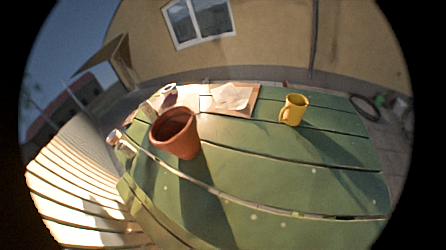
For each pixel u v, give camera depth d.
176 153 0.294
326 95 0.388
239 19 1.323
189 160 0.351
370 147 0.149
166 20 1.733
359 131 0.205
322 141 0.257
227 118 0.451
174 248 0.298
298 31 1.054
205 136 0.411
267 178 0.249
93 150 0.990
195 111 0.537
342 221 0.090
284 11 0.936
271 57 1.598
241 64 1.963
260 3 0.994
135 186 0.594
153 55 2.619
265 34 1.350
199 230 0.189
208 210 0.225
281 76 1.757
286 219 0.160
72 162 0.395
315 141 0.268
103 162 1.005
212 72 2.384
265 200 0.210
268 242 0.135
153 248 0.334
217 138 0.390
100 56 2.271
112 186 0.708
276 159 0.297
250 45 1.607
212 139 0.393
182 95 0.717
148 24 1.845
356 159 0.162
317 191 0.173
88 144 0.966
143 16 1.674
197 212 0.225
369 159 0.133
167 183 0.302
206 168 0.317
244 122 0.412
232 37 1.621
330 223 0.104
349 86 1.057
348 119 0.258
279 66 1.642
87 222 0.174
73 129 0.773
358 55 0.660
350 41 0.636
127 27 2.020
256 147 0.325
